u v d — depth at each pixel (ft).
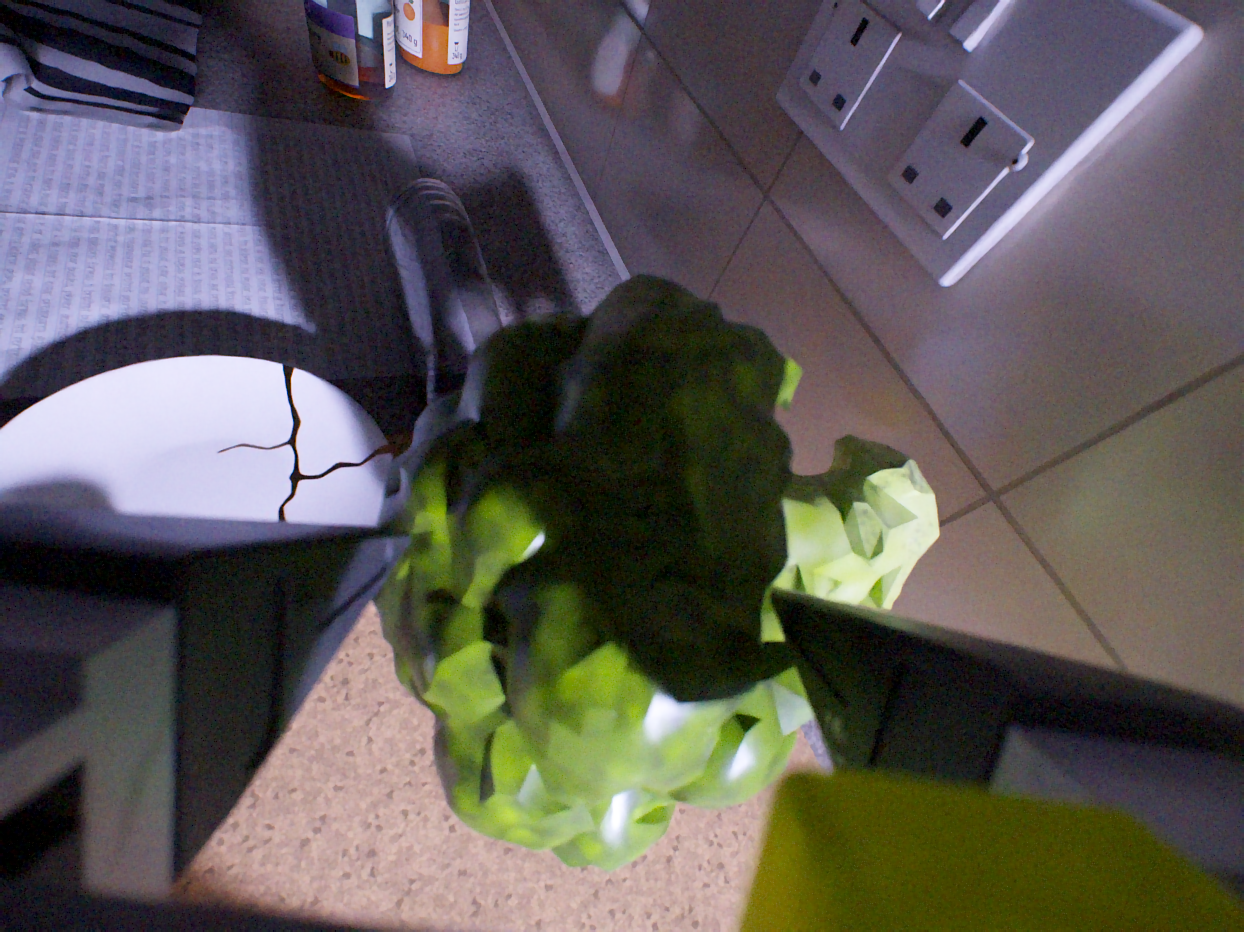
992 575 0.688
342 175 1.325
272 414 0.874
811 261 0.884
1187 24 0.456
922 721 0.197
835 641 0.263
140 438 0.793
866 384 0.820
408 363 1.071
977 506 0.693
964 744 0.173
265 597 0.189
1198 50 0.469
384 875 0.632
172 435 0.813
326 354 1.021
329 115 1.447
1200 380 0.495
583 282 1.396
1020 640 0.667
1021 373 0.627
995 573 0.684
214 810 0.175
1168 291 0.506
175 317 0.963
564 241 1.470
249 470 0.824
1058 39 0.533
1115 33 0.495
